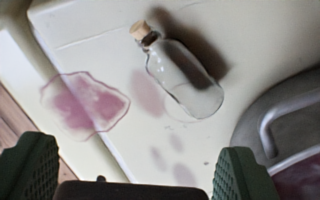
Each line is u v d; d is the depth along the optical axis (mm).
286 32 329
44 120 388
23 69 346
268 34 330
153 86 361
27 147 132
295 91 326
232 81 361
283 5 312
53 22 312
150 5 306
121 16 312
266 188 127
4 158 126
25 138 137
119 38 325
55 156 153
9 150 130
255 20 320
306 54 345
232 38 330
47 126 393
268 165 265
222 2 308
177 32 324
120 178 460
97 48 330
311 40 336
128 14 311
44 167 135
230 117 392
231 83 363
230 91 369
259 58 346
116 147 413
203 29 323
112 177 453
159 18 315
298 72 358
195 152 425
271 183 130
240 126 365
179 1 305
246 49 339
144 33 292
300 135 267
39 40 341
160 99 372
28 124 1531
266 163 269
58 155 157
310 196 470
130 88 361
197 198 77
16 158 126
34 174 124
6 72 347
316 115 277
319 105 287
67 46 328
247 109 386
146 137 405
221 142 416
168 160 431
